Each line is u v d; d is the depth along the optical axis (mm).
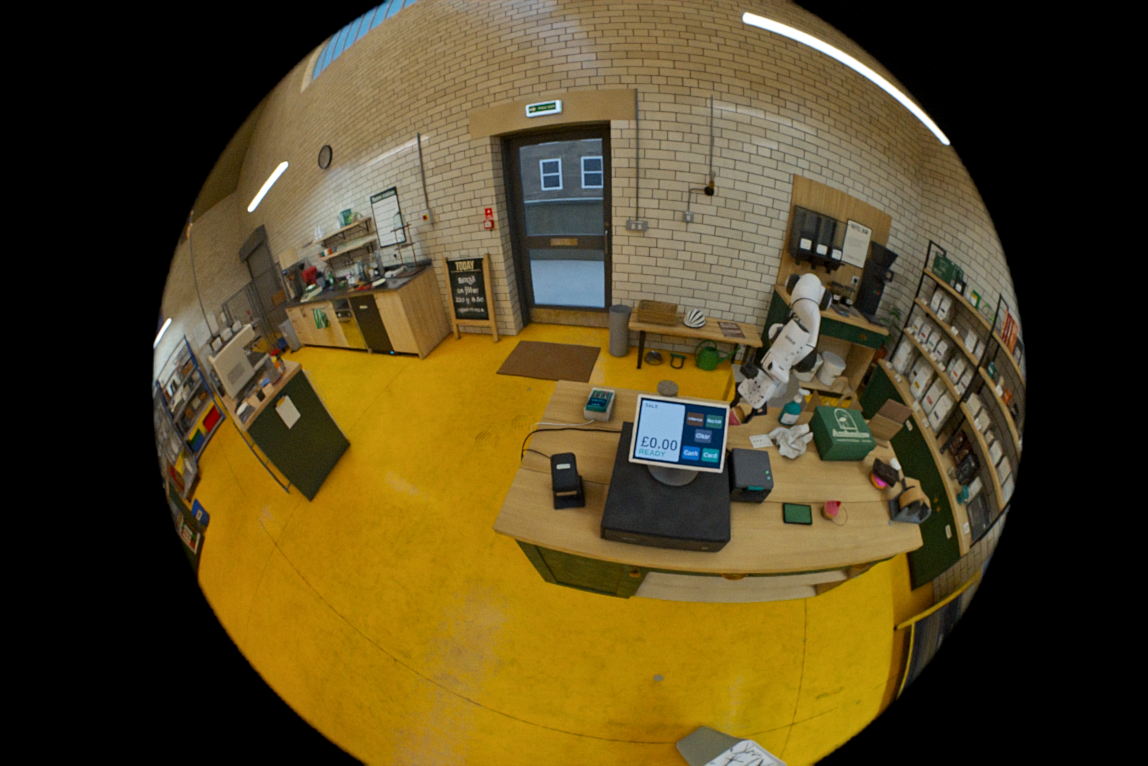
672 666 977
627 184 2044
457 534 1580
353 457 1987
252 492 1474
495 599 1287
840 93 796
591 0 784
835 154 1267
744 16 317
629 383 2625
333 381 2844
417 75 1355
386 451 2059
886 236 1474
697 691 838
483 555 1489
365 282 2797
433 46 1103
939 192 669
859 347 2160
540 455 963
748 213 1931
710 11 664
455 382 2716
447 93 1562
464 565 1429
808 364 771
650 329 2473
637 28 999
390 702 643
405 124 1774
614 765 518
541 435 1029
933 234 1007
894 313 1675
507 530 759
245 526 1165
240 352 1154
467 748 532
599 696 876
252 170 1654
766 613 1105
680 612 1209
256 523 1248
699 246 2248
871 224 1490
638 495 733
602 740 661
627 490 746
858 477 771
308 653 646
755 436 978
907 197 1101
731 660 941
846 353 2380
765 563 628
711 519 662
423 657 948
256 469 1697
